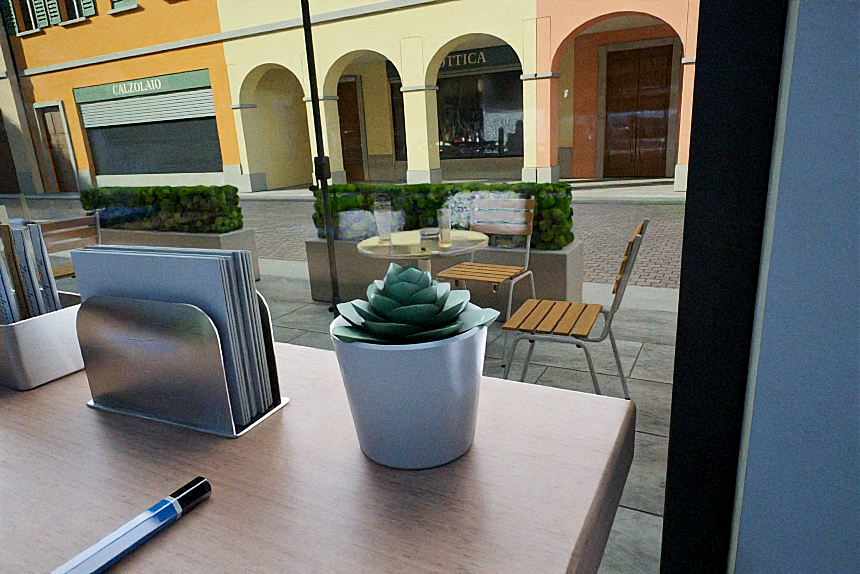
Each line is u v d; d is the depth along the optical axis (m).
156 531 0.238
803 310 0.297
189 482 0.259
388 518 0.242
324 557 0.221
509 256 3.458
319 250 4.165
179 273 0.309
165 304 0.311
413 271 0.269
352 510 0.248
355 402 0.272
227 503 0.258
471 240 2.495
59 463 0.300
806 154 0.278
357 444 0.301
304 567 0.217
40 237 0.422
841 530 0.317
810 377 0.304
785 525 0.331
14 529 0.249
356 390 0.267
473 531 0.231
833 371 0.298
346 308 0.289
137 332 0.328
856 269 0.281
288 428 0.322
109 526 0.247
